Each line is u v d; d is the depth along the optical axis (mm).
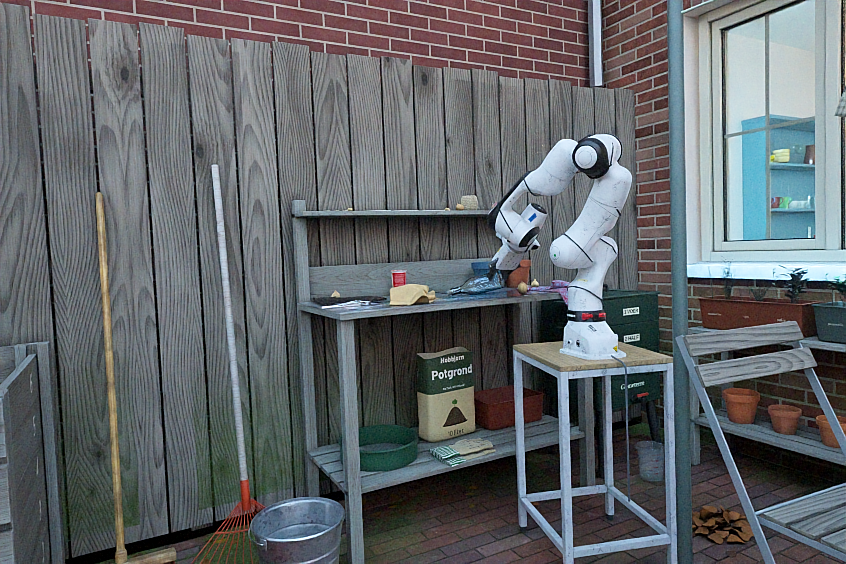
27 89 1878
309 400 2302
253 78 2217
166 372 2096
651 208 3153
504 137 2789
